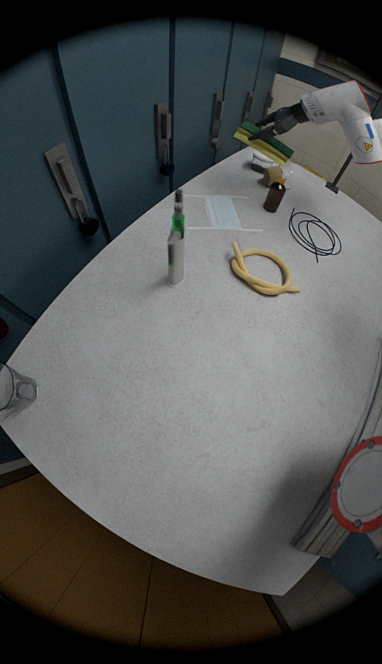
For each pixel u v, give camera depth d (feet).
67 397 1.160
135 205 1.893
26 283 1.324
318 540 0.761
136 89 0.850
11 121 0.480
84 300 1.363
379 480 0.419
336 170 2.749
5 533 0.990
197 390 1.206
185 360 1.259
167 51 0.642
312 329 1.350
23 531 1.186
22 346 1.245
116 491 0.997
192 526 0.938
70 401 1.154
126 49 0.490
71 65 0.416
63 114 0.711
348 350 1.310
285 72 1.509
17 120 0.502
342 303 1.434
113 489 1.000
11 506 1.385
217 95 1.381
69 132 0.852
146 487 1.016
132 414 1.151
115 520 0.930
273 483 1.029
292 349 1.300
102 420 1.130
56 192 1.080
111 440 1.096
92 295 1.376
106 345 1.272
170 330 1.315
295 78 1.534
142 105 1.016
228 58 0.972
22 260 1.179
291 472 1.048
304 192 1.904
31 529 1.292
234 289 1.421
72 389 1.177
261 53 1.044
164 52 0.641
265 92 1.923
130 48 0.495
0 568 0.580
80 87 0.590
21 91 0.374
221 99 1.475
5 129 0.490
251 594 1.565
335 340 1.331
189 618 0.930
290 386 1.223
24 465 2.370
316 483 1.014
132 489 1.007
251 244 1.561
